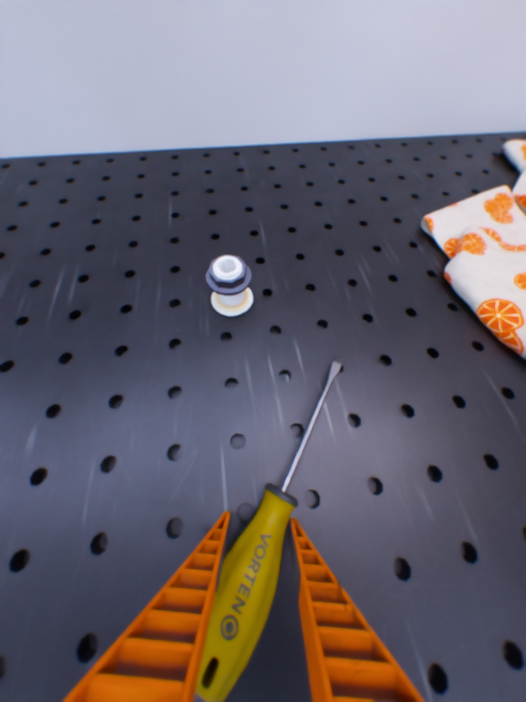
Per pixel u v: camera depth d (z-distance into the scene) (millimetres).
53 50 300
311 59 343
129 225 318
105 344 237
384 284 284
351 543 171
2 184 350
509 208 343
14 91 323
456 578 164
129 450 195
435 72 378
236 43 319
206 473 189
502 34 354
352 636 94
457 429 210
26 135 363
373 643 93
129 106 354
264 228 323
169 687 73
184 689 73
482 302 253
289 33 319
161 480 186
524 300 242
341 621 104
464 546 182
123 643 83
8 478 183
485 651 149
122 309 261
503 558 170
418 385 227
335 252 312
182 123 381
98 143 385
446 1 318
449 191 375
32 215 321
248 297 259
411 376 231
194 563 124
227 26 306
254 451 197
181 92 350
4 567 160
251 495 183
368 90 384
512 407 220
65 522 172
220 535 145
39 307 255
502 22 343
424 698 140
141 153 399
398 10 318
